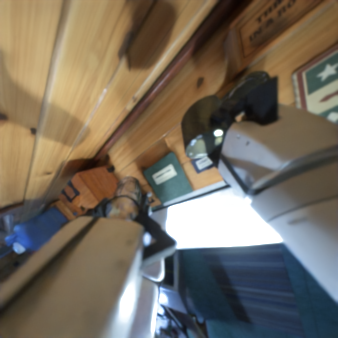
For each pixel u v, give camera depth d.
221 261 1.524
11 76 0.139
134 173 0.544
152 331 0.314
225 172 0.178
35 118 0.205
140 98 0.347
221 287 1.786
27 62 0.137
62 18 0.126
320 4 0.183
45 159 0.333
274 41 0.215
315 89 0.238
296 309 1.400
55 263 0.063
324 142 0.083
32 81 0.156
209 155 0.230
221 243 0.549
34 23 0.116
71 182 0.426
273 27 0.211
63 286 0.056
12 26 0.110
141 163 0.502
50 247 0.087
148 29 0.186
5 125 0.185
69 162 0.445
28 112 0.188
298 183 0.088
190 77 0.311
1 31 0.108
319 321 1.352
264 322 1.768
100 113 0.299
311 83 0.237
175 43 0.244
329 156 0.083
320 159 0.085
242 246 1.285
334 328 1.315
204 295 2.107
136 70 0.245
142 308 0.349
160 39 0.215
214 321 2.438
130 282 0.061
